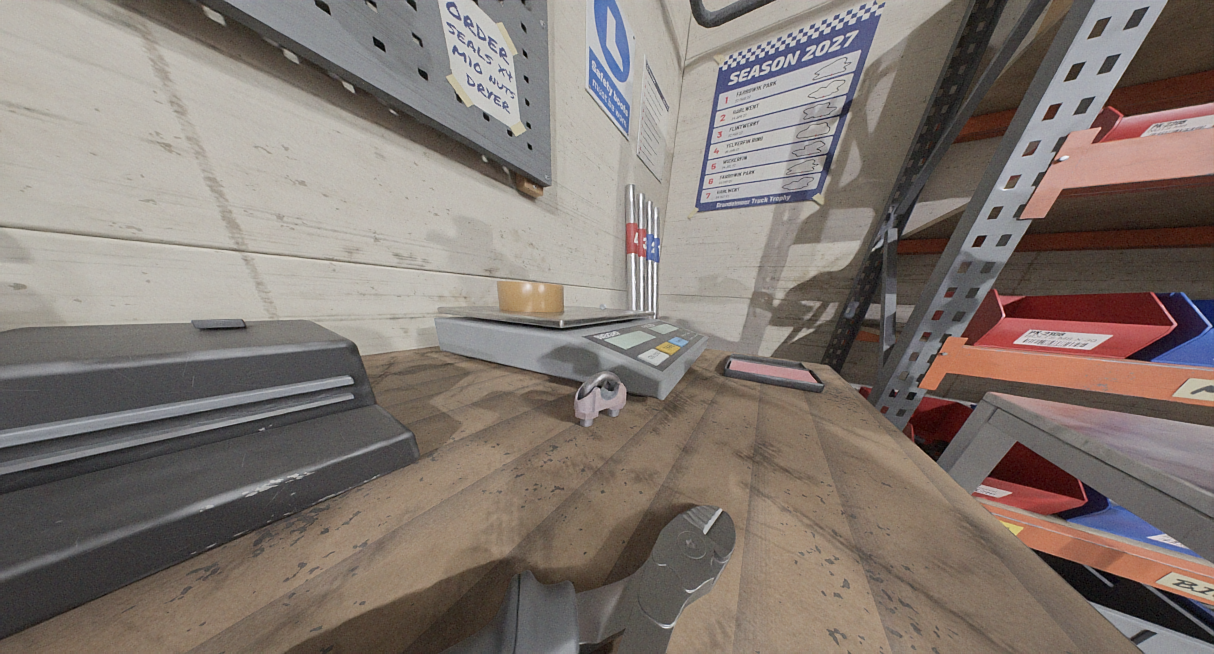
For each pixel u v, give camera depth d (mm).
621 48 586
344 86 265
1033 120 316
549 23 432
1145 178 292
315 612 71
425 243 359
